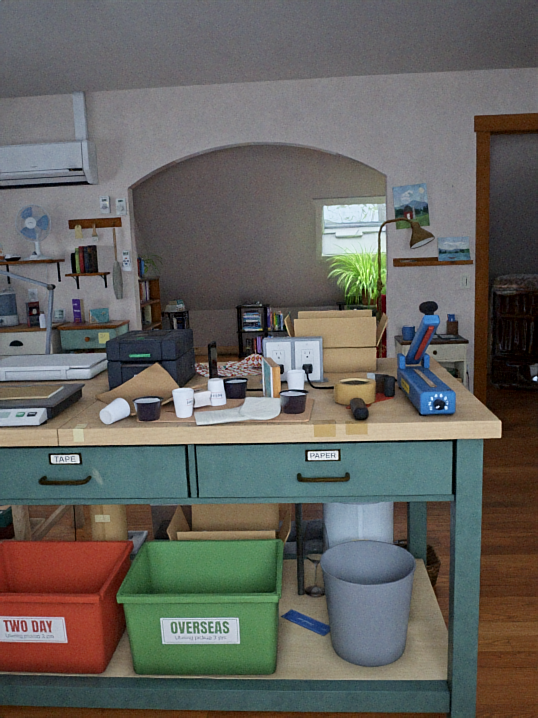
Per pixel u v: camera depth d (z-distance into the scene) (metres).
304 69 4.287
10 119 4.721
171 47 3.705
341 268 7.309
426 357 1.719
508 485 3.438
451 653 1.561
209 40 3.609
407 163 4.585
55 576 1.966
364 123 4.558
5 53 3.661
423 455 1.469
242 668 1.671
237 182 6.189
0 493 1.557
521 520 3.002
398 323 4.783
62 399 1.611
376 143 4.576
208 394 1.610
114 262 4.796
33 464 1.538
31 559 1.965
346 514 2.014
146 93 4.624
